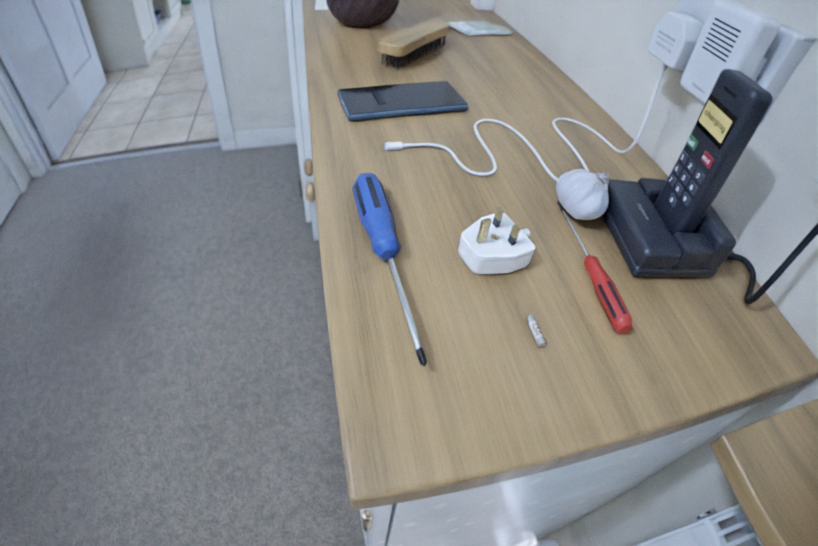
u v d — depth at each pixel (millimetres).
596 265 348
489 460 252
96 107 2331
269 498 1025
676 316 334
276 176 1895
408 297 333
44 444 1038
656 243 342
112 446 1065
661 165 490
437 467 248
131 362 1244
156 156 1976
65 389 1158
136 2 2453
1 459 993
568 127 531
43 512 921
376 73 601
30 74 1679
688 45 363
